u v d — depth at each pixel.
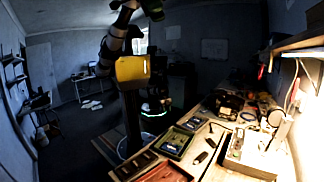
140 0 0.238
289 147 0.314
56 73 2.695
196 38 2.364
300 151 0.235
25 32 1.423
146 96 3.060
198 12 2.101
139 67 0.847
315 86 0.213
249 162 0.258
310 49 0.111
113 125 2.075
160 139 0.448
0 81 0.524
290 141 0.343
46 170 0.908
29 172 0.666
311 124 0.212
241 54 1.892
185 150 0.387
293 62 0.428
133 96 1.106
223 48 2.071
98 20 2.681
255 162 0.252
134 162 0.351
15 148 0.601
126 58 0.769
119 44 0.435
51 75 2.498
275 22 0.715
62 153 1.266
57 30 2.316
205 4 1.926
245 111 0.671
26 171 0.613
